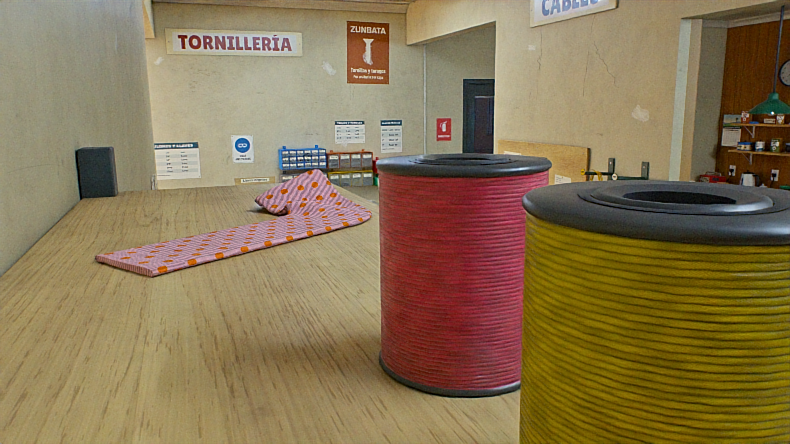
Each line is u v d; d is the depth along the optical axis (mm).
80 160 714
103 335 283
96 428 201
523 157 245
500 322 216
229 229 503
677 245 106
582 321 119
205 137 4965
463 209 207
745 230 102
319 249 449
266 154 5163
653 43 2650
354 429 198
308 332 284
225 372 242
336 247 455
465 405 213
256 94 5049
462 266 210
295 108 5183
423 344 220
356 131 5407
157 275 384
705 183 160
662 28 2595
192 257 409
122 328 292
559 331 125
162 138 4851
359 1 5149
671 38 2552
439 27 4741
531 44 3548
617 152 2919
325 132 5311
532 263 135
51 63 616
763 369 107
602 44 2963
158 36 4714
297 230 495
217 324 296
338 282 364
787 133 6135
